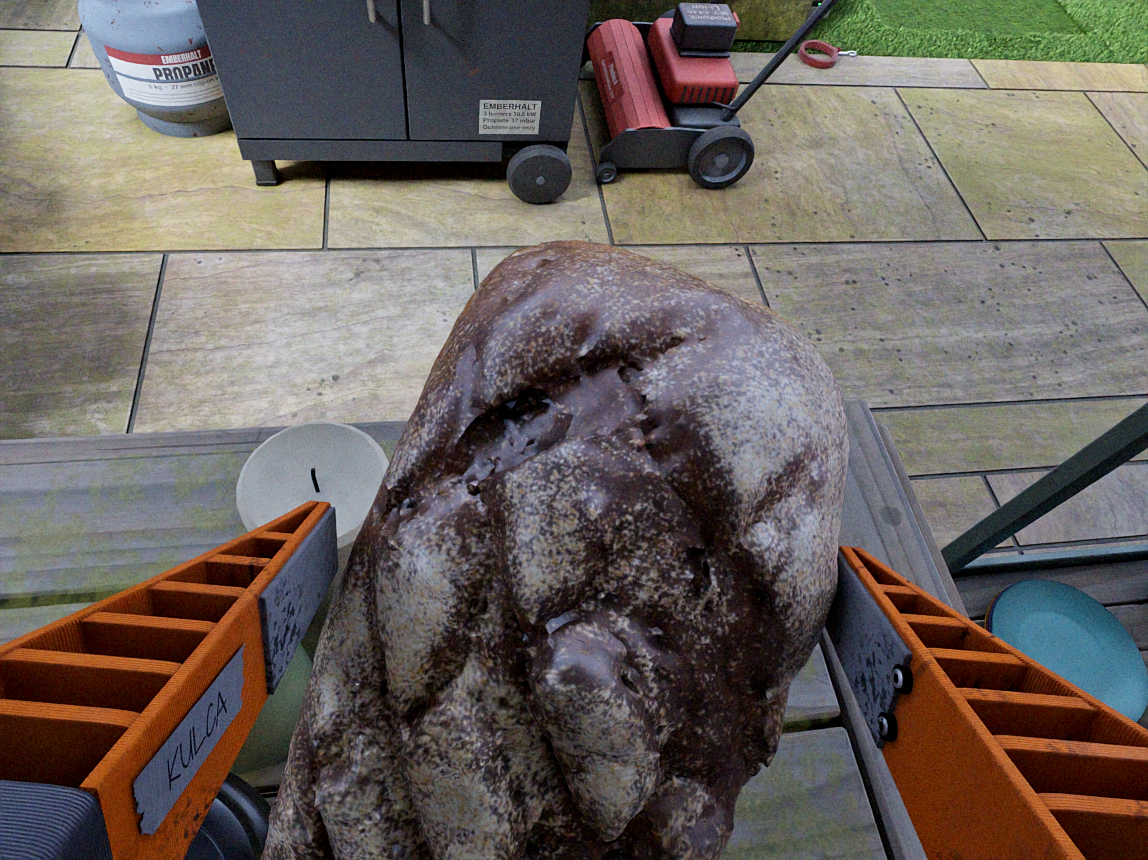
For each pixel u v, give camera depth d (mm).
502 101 1417
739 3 1973
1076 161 1923
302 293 1413
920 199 1768
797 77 1996
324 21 1248
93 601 362
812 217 1689
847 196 1745
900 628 111
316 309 1396
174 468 389
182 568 111
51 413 1220
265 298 1397
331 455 302
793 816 331
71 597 355
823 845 326
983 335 1544
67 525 366
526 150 1506
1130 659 900
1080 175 1891
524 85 1395
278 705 275
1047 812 78
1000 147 1918
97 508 373
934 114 1970
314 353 1341
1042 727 97
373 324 1391
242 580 116
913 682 105
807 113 1910
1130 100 2114
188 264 1422
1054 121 2014
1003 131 1961
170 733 85
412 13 1255
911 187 1790
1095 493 1357
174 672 89
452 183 1624
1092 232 1770
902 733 107
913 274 1624
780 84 1977
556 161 1520
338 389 1305
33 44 1729
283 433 298
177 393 1266
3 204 1455
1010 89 2085
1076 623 928
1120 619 957
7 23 1761
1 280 1355
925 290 1600
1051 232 1754
